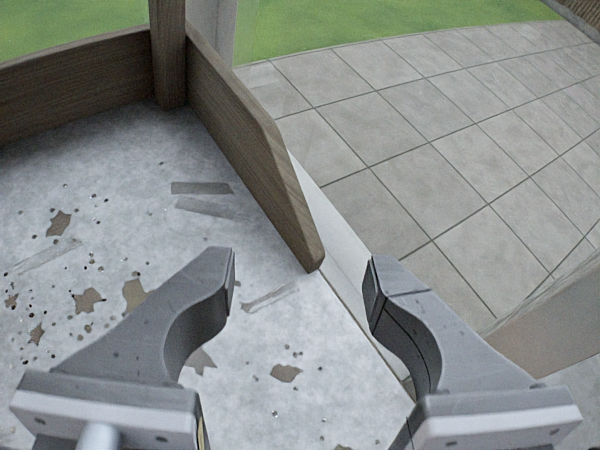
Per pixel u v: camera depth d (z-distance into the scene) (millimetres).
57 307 352
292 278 420
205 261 134
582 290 233
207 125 508
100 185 439
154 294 118
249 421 332
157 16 409
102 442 70
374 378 374
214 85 440
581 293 234
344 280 557
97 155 463
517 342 298
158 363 97
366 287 145
